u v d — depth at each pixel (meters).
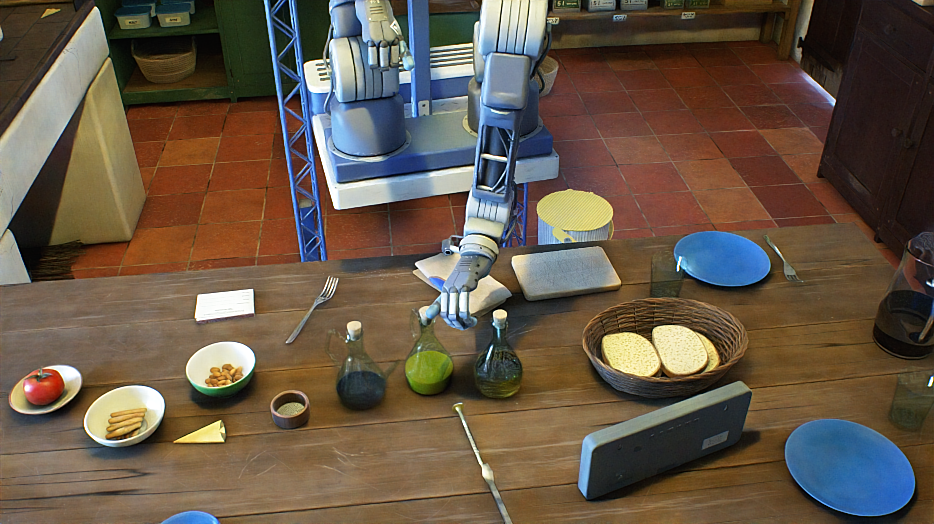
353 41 1.513
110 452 1.373
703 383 1.450
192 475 1.335
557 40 4.746
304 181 3.584
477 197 1.406
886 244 3.120
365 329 1.624
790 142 3.851
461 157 1.628
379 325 1.634
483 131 1.365
